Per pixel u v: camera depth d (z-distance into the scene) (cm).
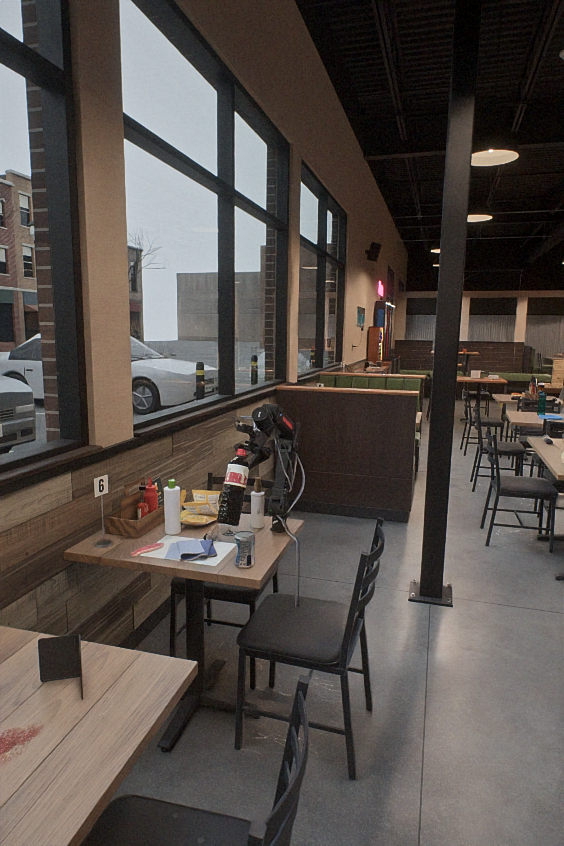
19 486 186.9
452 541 417.1
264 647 196.5
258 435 199.1
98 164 222.8
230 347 386.1
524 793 189.5
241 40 359.8
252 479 278.4
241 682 202.3
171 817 126.0
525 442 569.4
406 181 1051.8
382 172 1122.1
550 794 189.3
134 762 107.5
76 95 210.0
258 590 239.4
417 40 637.1
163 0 270.9
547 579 354.7
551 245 1474.0
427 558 322.5
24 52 185.4
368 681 227.0
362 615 222.4
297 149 503.9
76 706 119.5
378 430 450.7
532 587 343.3
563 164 1089.6
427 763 202.2
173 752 205.8
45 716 116.3
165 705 120.2
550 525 396.3
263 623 209.6
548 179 1201.1
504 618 305.6
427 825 176.8
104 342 234.1
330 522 454.9
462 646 277.8
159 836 121.1
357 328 922.9
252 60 381.1
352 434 457.4
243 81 369.5
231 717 224.8
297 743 111.7
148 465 274.6
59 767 102.9
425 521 319.4
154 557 197.8
